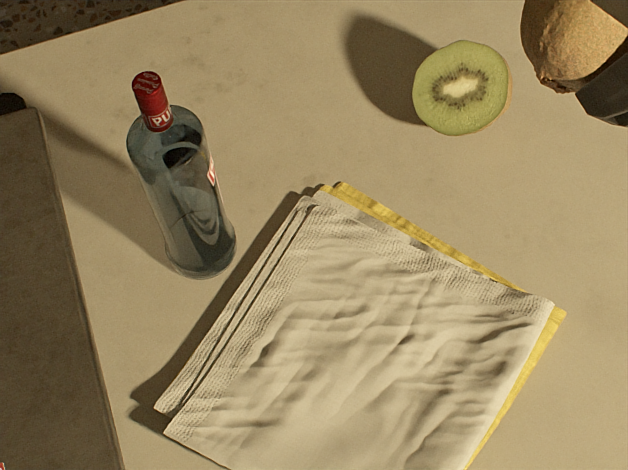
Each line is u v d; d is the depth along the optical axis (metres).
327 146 0.855
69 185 0.852
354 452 0.751
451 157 0.846
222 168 0.851
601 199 0.827
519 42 0.884
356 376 0.772
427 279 0.798
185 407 0.765
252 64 0.887
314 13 0.903
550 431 0.761
